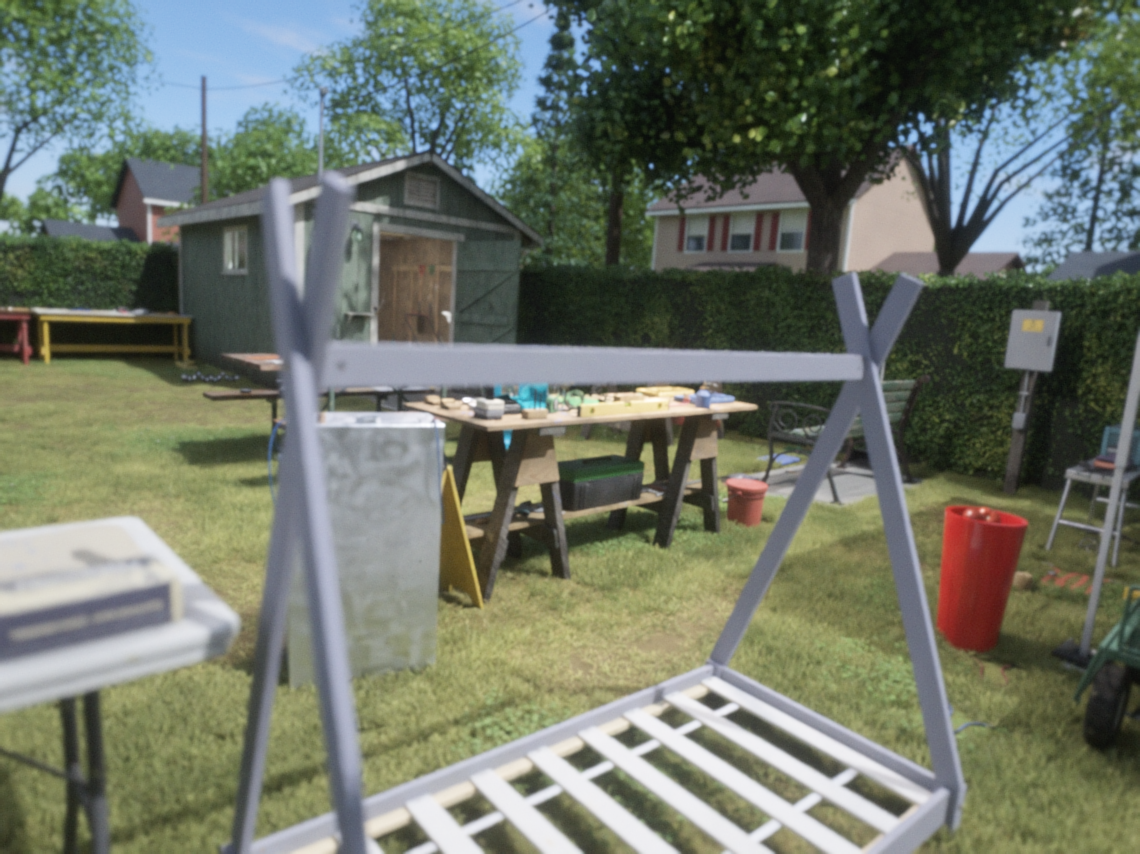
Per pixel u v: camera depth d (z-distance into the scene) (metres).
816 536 4.090
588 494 3.438
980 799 1.845
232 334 9.724
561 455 5.944
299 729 1.948
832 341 6.922
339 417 2.246
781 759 1.861
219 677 2.170
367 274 8.730
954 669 2.576
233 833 1.382
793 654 2.615
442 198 9.260
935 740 1.747
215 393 5.173
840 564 3.635
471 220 9.590
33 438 5.230
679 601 3.125
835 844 1.562
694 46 5.187
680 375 1.403
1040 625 3.037
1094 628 2.946
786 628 2.828
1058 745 2.119
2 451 4.674
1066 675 2.584
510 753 1.785
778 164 6.828
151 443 5.353
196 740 1.874
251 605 2.793
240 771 1.311
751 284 7.603
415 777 1.852
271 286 0.964
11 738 1.821
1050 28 7.060
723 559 3.588
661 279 8.456
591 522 4.072
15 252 9.828
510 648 2.592
